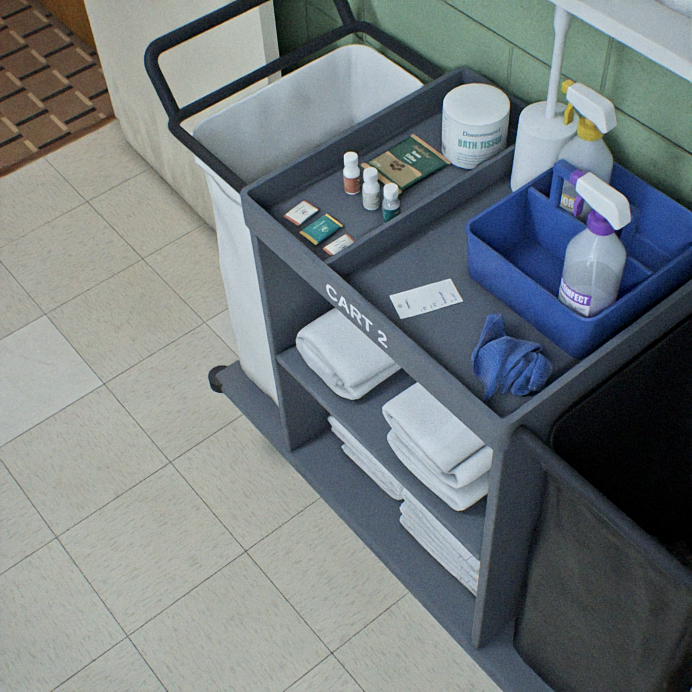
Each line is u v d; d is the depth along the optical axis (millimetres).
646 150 1656
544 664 1845
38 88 3399
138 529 2359
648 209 1608
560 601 1637
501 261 1507
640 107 1616
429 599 2033
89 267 2882
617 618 1517
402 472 1818
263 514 2369
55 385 2629
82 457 2489
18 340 2728
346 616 2205
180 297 2797
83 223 2992
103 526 2368
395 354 1518
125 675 2147
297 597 2238
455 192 1690
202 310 2763
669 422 1772
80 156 3177
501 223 1610
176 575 2283
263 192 1711
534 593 1708
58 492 2431
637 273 1493
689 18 1102
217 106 2442
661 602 1399
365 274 1633
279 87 1949
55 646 2193
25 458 2494
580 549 1490
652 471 1901
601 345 1510
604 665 1633
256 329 2130
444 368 1441
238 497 2400
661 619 1431
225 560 2301
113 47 2845
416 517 2057
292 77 1957
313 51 1962
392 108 1798
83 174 3125
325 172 1781
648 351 1504
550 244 1625
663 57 1078
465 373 1503
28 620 2233
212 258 2881
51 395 2609
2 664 2174
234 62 2235
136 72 2794
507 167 1747
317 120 2074
